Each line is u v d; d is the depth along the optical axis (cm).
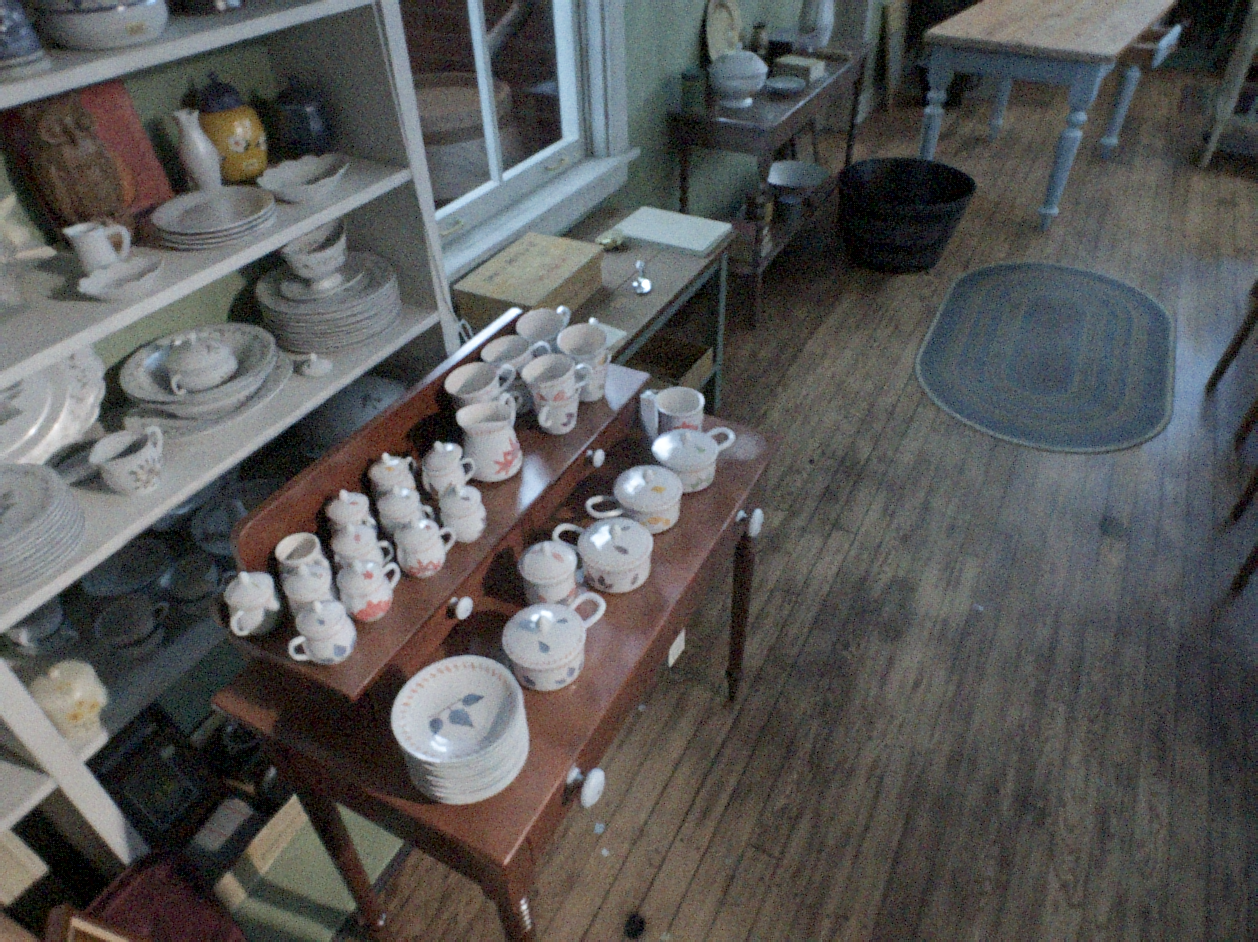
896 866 165.3
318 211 134.5
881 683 198.6
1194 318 324.6
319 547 110.2
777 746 186.4
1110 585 220.4
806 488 253.3
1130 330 318.0
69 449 132.3
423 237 157.5
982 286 348.0
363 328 154.2
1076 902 159.2
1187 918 156.5
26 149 119.2
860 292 347.7
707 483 139.2
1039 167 450.5
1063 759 182.2
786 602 218.7
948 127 504.4
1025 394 287.4
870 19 471.1
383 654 103.4
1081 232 386.7
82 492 126.3
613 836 171.5
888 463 261.5
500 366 134.8
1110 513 241.5
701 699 196.4
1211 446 263.9
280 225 130.5
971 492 250.0
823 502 248.3
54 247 126.3
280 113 142.2
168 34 109.1
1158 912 157.5
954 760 182.7
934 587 221.4
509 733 93.5
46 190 117.6
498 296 198.3
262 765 180.4
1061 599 217.1
